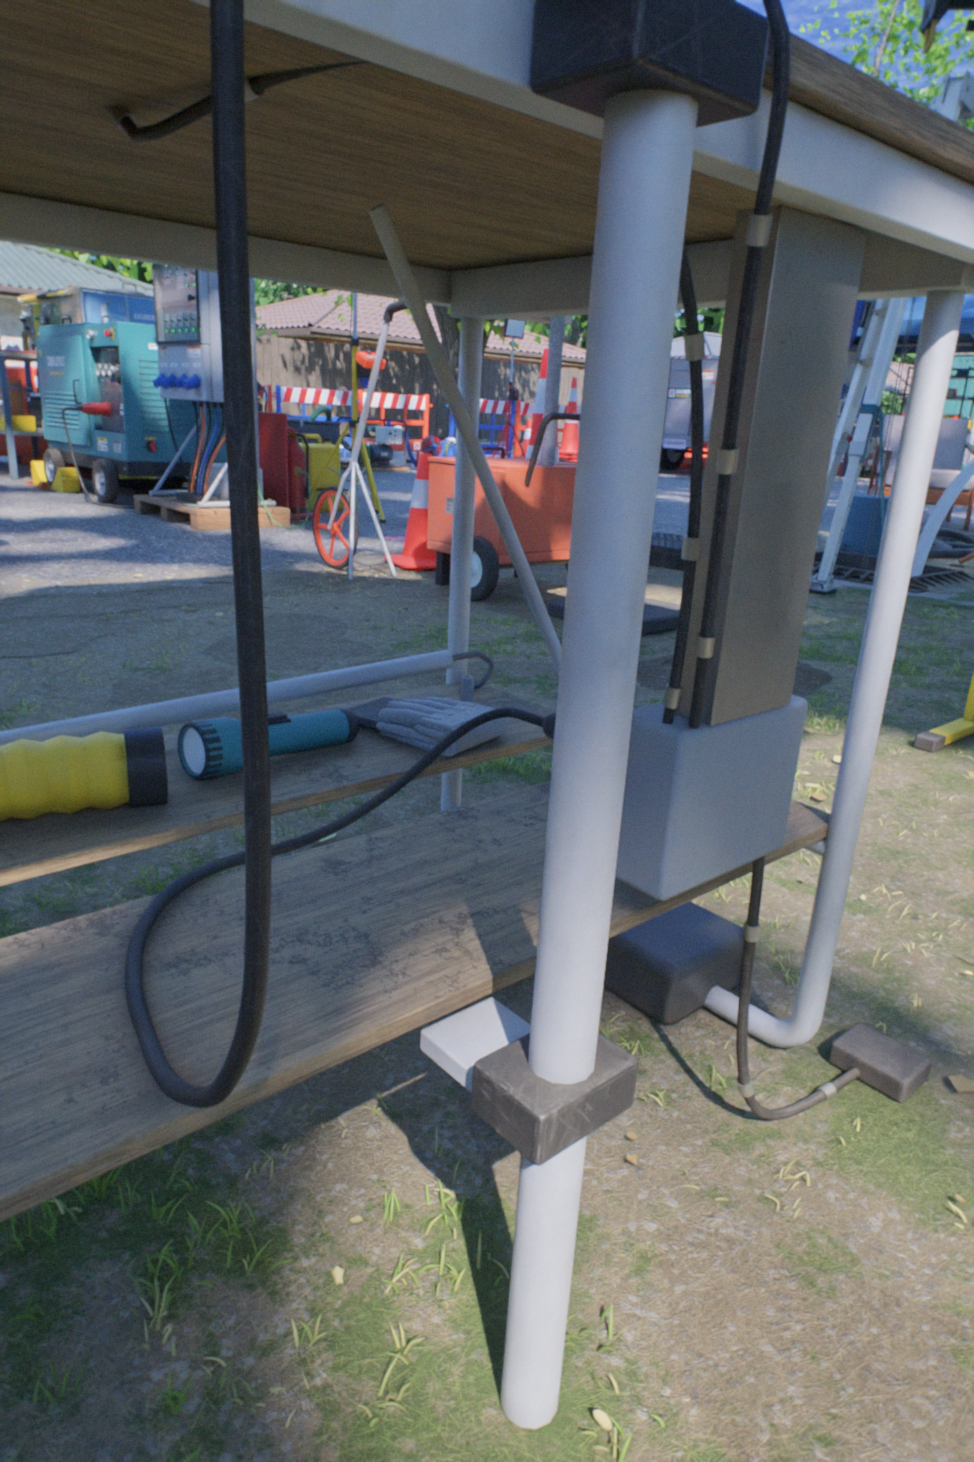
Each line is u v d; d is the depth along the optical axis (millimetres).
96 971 595
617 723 447
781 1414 615
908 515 773
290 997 579
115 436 5323
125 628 2572
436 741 1001
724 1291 701
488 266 1086
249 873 356
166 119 537
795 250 560
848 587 3928
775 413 592
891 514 781
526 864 768
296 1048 534
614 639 431
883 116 518
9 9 424
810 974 918
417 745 1017
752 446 586
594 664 435
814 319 591
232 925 655
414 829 821
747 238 484
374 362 3262
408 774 862
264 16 318
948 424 7012
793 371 592
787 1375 641
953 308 723
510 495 3118
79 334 5473
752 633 644
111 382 5346
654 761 647
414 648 2486
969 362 17336
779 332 572
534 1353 575
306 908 683
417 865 756
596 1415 600
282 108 544
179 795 864
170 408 5327
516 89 376
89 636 2466
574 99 377
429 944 645
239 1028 389
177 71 492
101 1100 487
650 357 393
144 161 686
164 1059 504
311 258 1013
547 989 497
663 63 344
